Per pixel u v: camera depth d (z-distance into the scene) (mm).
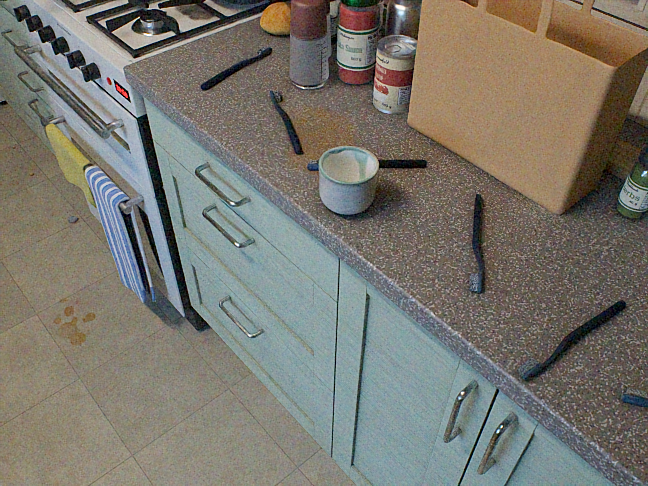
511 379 695
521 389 688
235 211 1150
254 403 1681
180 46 1232
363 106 1083
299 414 1438
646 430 648
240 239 1220
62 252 2077
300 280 1073
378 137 1017
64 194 2288
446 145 992
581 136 791
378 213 886
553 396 677
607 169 958
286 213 932
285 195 913
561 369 702
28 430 1616
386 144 1004
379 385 1047
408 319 856
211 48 1227
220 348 1808
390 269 809
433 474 1032
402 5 1044
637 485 614
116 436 1607
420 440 1026
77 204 2249
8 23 1821
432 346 841
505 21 798
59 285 1973
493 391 779
